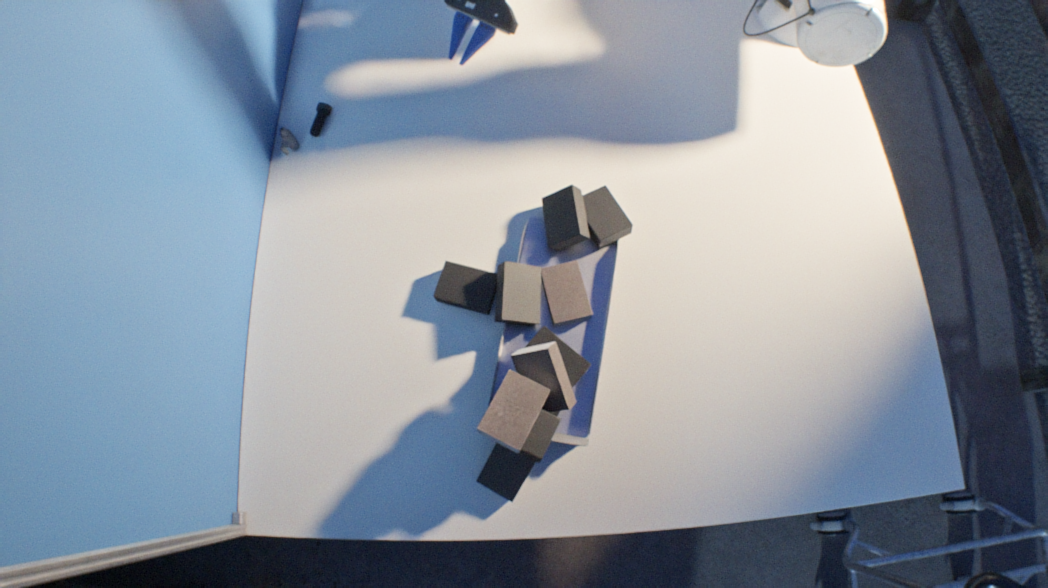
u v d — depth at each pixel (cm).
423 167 99.0
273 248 95.2
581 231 87.1
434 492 81.5
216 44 79.8
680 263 91.5
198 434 73.0
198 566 161.0
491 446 83.4
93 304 53.9
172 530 64.1
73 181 51.0
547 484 81.4
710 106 101.3
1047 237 154.8
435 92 104.3
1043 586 146.7
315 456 83.7
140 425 60.5
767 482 79.8
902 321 86.7
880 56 215.6
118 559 51.6
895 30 220.6
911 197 193.4
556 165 98.0
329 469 83.0
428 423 84.8
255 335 90.2
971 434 164.4
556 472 81.9
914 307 87.4
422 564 160.6
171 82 68.5
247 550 162.6
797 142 98.3
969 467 161.0
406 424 84.9
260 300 92.2
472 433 84.1
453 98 103.6
